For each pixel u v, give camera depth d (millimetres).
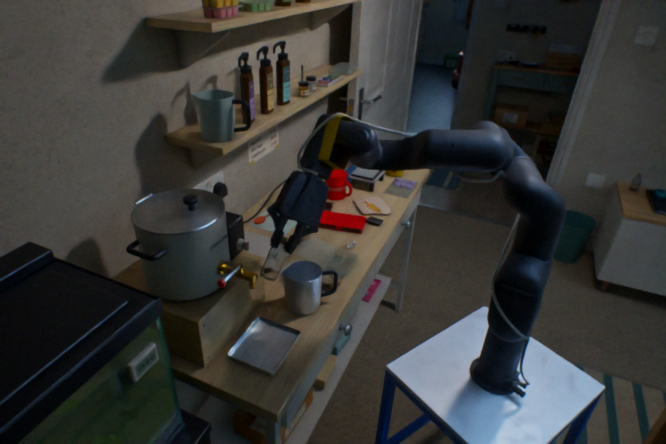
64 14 837
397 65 2429
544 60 3731
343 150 952
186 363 998
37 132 844
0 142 787
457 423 1094
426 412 1152
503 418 1109
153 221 901
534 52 3736
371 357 2029
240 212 1590
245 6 1122
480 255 2733
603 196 2625
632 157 2471
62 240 951
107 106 973
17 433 545
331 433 1706
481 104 4102
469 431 1077
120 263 1120
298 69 1729
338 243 1419
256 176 1632
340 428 1725
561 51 3620
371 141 924
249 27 1375
